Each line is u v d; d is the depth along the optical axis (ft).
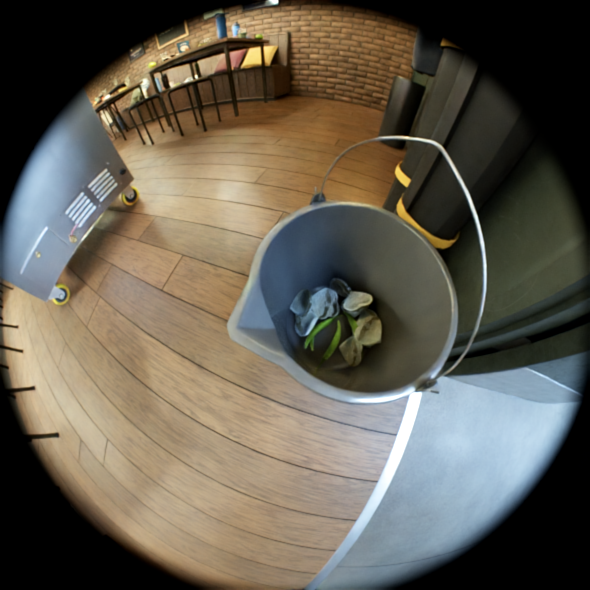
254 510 0.934
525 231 0.448
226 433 1.200
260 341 0.646
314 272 1.420
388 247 1.059
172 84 3.933
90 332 1.443
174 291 1.635
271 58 3.106
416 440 1.145
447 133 0.498
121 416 1.154
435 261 0.815
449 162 0.205
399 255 1.033
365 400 0.572
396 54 2.153
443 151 0.202
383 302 1.356
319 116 3.563
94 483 0.737
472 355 1.311
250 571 0.572
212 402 1.288
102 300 1.597
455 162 0.576
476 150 0.441
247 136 2.944
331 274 1.499
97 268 1.775
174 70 3.441
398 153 2.814
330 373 1.235
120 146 4.219
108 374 1.293
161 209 2.109
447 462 1.016
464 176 0.586
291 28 2.054
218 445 1.157
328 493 1.010
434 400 1.266
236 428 1.220
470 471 0.919
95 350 1.371
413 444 1.134
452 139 0.513
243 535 0.804
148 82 3.712
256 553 0.707
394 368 0.855
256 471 1.088
